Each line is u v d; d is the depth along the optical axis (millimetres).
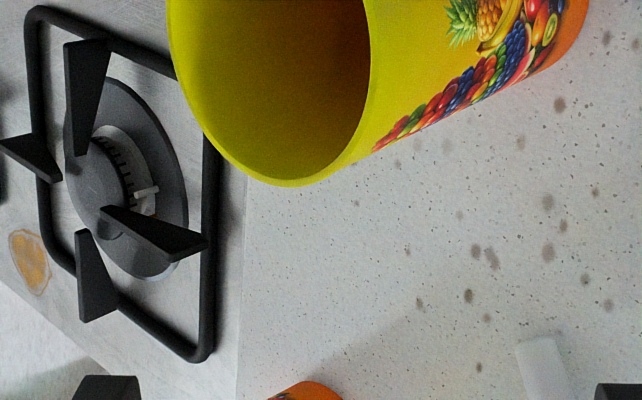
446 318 368
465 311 359
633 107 281
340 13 284
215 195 510
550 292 326
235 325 546
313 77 272
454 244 352
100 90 545
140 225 531
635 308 302
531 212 321
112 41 532
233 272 530
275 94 260
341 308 415
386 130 210
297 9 270
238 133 244
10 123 689
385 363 404
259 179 231
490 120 322
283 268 437
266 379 478
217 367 577
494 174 328
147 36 520
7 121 692
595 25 281
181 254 509
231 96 251
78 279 598
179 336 600
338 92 274
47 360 1231
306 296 431
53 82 619
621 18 275
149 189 555
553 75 298
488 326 352
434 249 361
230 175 503
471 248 346
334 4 281
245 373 492
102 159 555
